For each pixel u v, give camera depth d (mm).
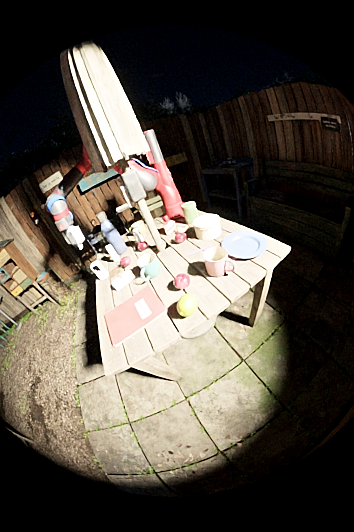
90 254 2178
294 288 1014
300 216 1132
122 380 885
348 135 375
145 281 589
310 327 733
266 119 1090
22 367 1054
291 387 518
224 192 2278
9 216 1263
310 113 586
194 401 673
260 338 850
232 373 745
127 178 499
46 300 2094
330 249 946
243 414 517
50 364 1081
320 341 624
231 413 547
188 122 1801
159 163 793
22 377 923
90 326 1403
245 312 1045
